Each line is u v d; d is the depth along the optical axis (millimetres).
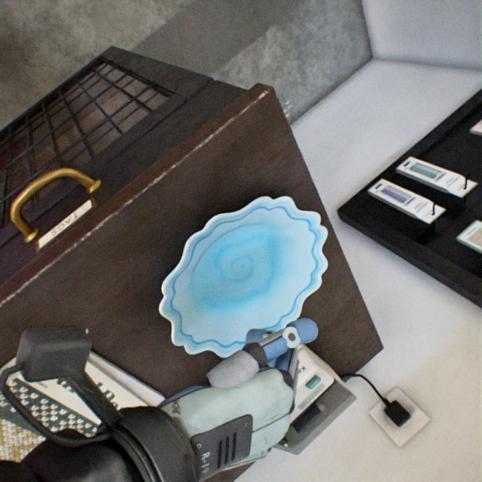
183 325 412
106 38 1140
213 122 368
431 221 880
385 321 872
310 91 1588
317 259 464
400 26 1421
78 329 167
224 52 1333
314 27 1451
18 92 1101
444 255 877
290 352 254
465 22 1202
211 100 416
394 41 1495
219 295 455
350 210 1084
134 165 401
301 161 420
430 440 690
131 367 454
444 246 891
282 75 1488
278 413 222
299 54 1478
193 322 426
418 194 1026
